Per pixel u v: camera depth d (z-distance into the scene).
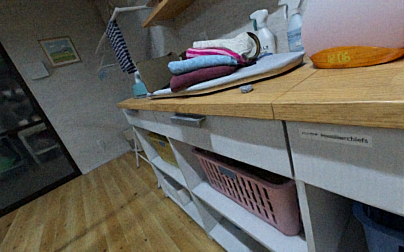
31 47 2.085
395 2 0.227
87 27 2.399
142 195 1.603
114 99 2.651
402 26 0.233
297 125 0.275
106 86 2.577
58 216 1.703
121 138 2.742
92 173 2.417
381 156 0.209
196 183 0.917
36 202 2.123
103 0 2.189
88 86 2.445
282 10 0.748
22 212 1.999
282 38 0.796
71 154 2.369
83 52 2.389
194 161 0.901
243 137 0.384
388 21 0.237
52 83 2.217
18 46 2.021
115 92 2.653
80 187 2.134
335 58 0.315
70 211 1.720
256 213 0.636
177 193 1.203
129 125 2.802
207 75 0.467
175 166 1.159
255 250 0.831
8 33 1.969
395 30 0.237
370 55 0.270
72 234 1.407
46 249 1.341
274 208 0.528
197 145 0.573
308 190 0.346
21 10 2.018
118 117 2.698
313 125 0.256
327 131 0.244
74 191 2.085
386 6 0.233
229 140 0.428
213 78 0.482
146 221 1.293
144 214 1.367
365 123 0.188
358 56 0.283
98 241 1.257
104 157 2.616
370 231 0.335
